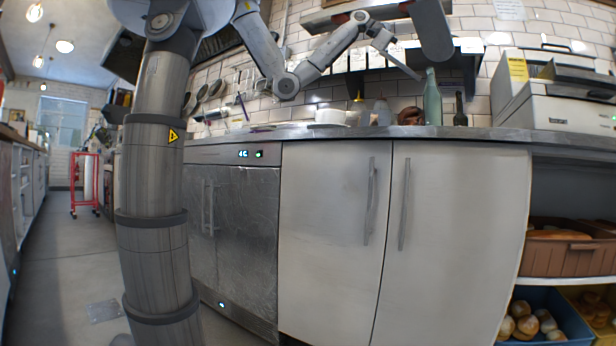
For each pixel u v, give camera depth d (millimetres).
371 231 608
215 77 1996
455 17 993
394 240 580
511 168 436
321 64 736
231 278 896
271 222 784
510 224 433
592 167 574
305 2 1501
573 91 351
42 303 503
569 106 368
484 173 472
